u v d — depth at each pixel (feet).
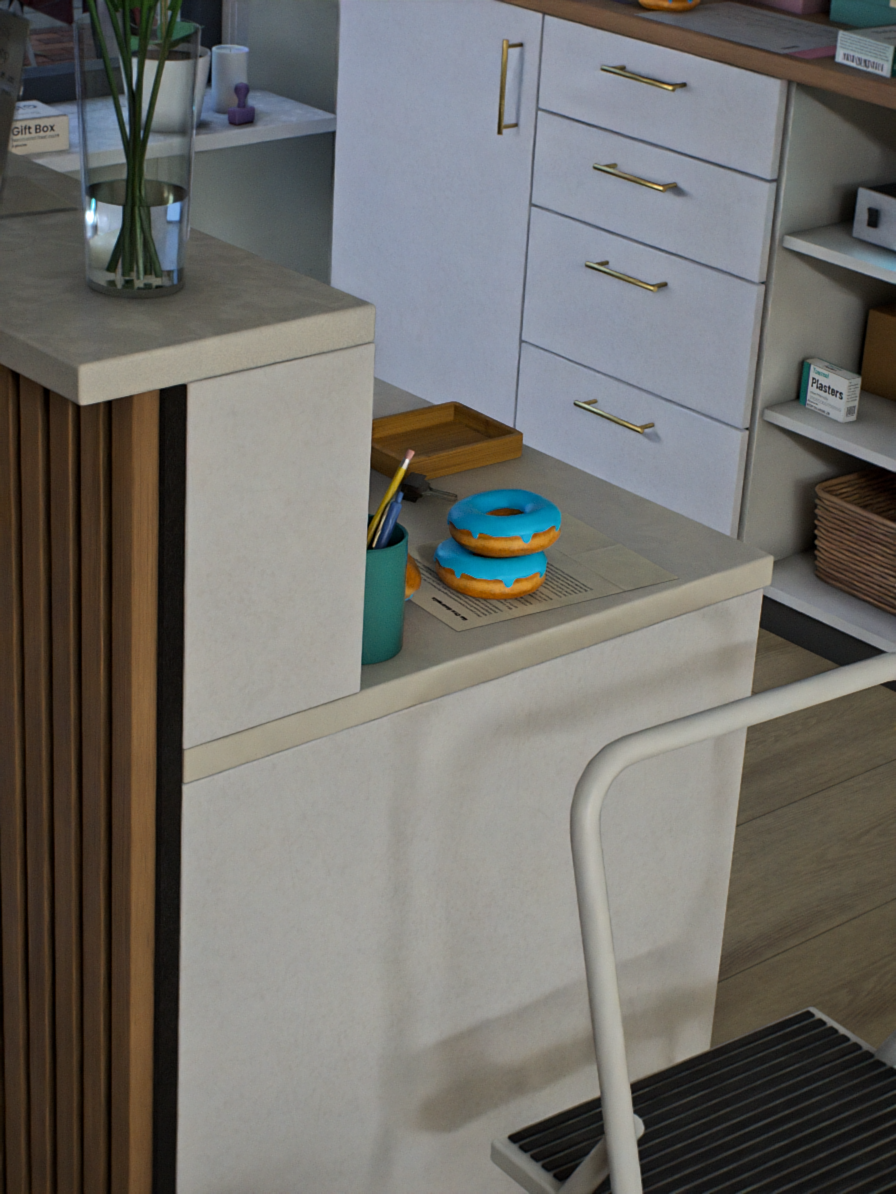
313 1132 7.011
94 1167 6.749
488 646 6.813
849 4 12.443
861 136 12.255
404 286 14.238
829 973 10.037
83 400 5.604
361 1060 7.040
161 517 5.886
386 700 6.595
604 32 12.578
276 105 15.793
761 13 12.600
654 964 7.819
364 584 6.393
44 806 6.496
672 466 12.932
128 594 5.933
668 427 12.887
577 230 13.058
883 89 11.296
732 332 12.391
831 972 10.045
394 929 6.938
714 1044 9.541
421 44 13.645
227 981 6.567
